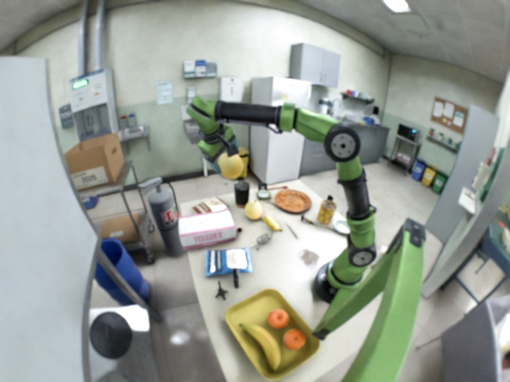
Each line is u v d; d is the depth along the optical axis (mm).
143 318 752
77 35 914
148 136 2105
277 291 514
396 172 3333
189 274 1337
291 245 728
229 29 1757
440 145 2464
